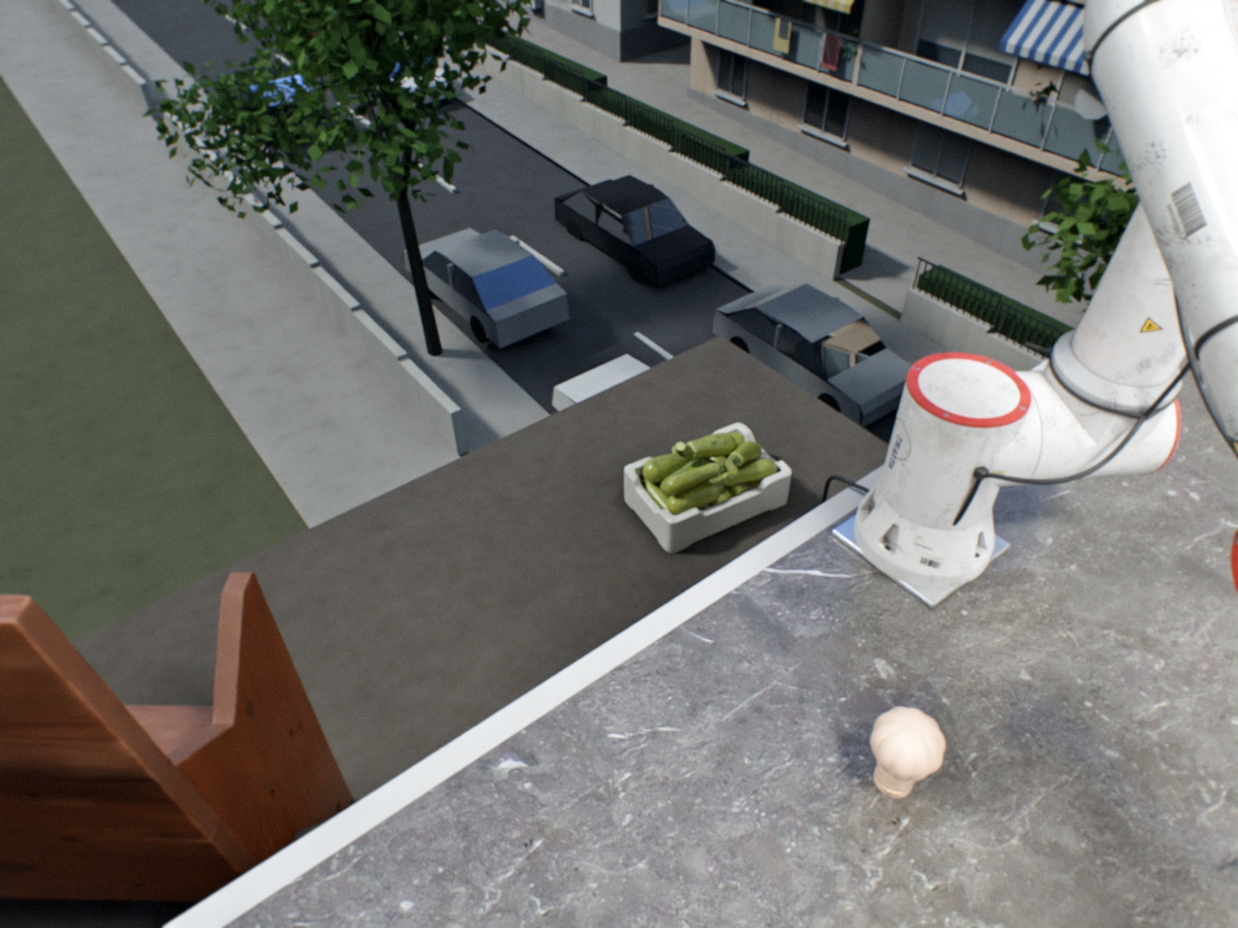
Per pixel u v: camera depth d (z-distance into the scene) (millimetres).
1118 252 771
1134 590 950
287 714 1402
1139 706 845
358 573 2169
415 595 2115
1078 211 10249
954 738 822
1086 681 866
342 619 2064
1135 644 898
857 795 782
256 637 1286
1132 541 1003
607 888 725
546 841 755
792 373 17548
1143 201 545
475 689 1917
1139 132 538
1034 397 854
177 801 890
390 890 726
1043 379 871
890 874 731
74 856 1005
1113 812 767
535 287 18242
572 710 850
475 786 793
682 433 2549
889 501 937
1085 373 828
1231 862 734
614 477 2414
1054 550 994
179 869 1028
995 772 797
